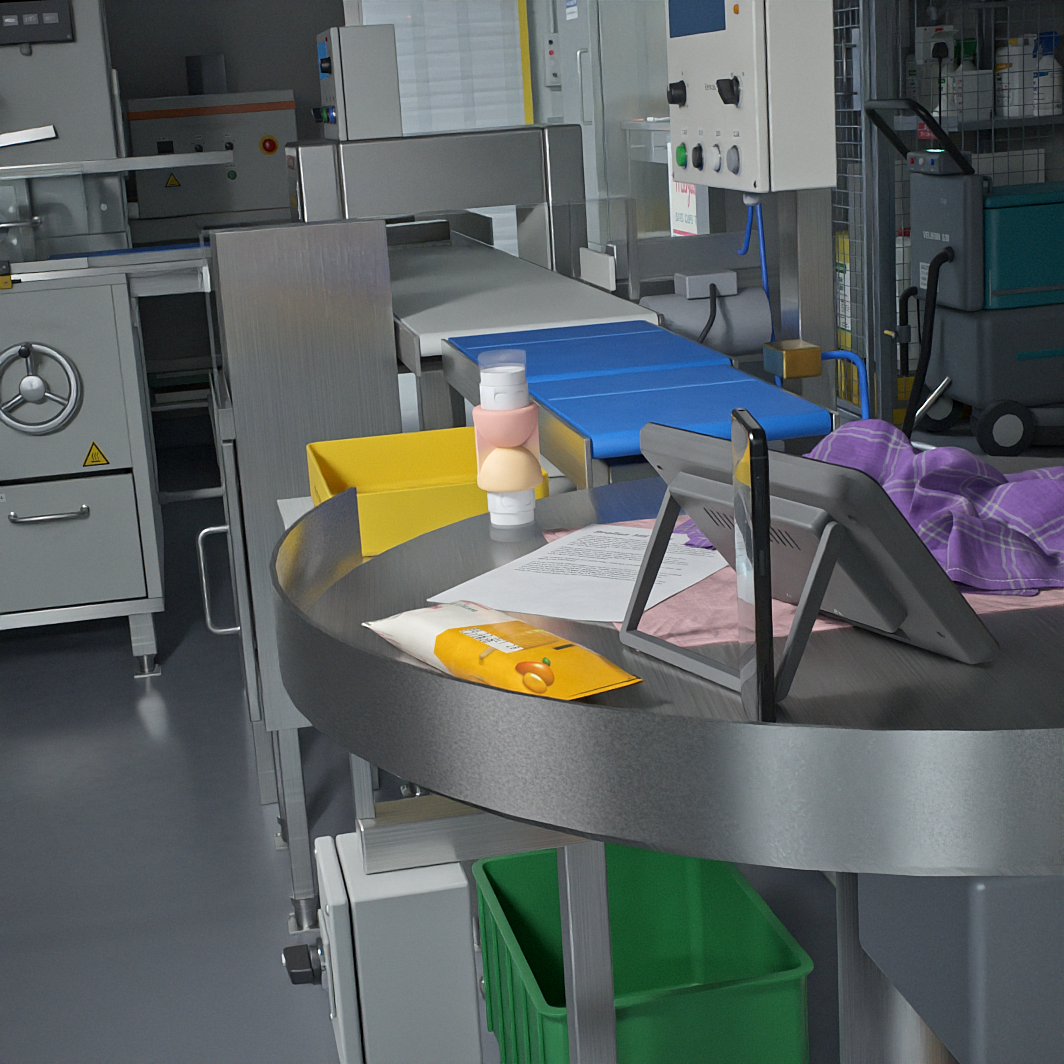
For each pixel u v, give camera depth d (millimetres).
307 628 953
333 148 2788
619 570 1195
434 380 2226
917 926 1011
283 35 5945
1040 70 5501
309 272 2287
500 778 834
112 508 3547
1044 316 5075
